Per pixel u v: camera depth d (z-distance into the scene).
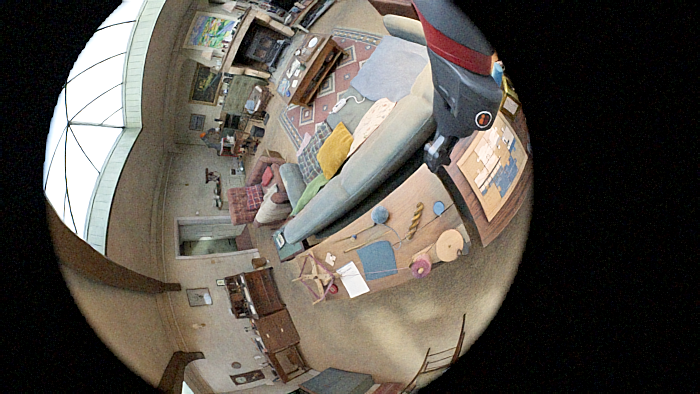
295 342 2.189
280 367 1.468
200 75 3.048
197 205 3.587
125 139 1.386
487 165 0.174
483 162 0.190
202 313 2.005
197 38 1.877
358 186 0.656
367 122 0.789
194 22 1.487
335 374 0.972
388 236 0.584
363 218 0.708
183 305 1.906
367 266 0.647
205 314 2.022
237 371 1.239
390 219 0.586
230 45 2.096
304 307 2.092
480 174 0.204
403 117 0.451
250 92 3.450
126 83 0.967
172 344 1.057
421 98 0.383
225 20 1.766
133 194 1.649
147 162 2.336
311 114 2.157
